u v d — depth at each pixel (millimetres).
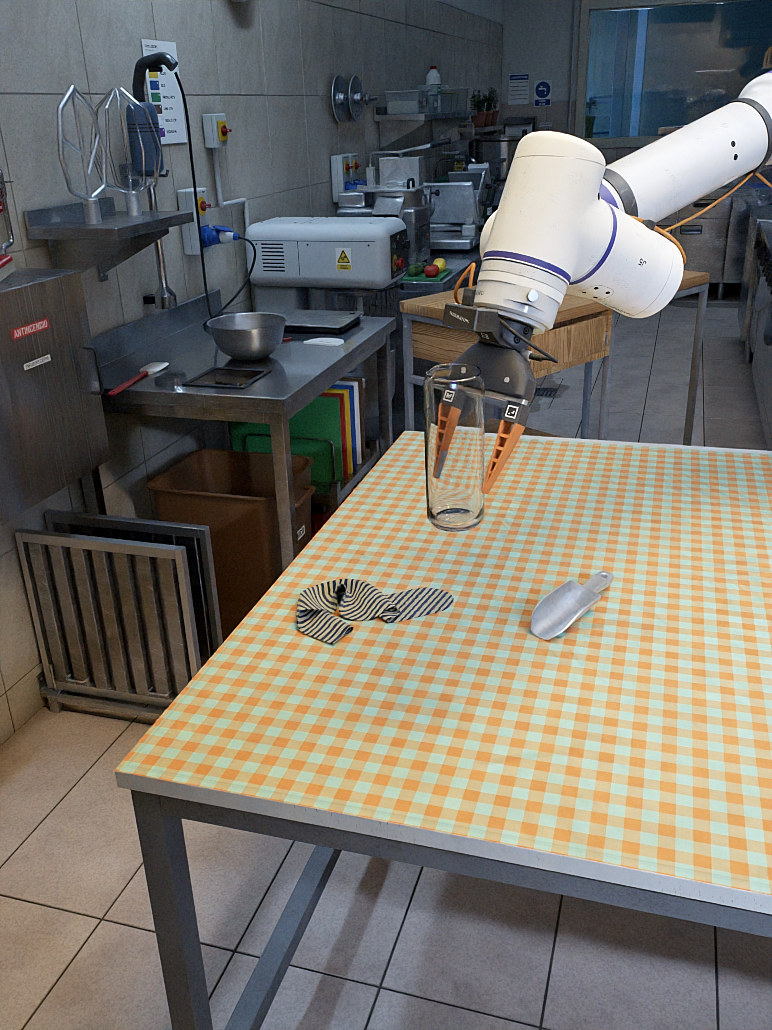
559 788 1057
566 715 1182
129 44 2790
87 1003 1784
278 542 2708
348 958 1856
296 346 2913
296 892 1731
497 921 1927
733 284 8184
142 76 2699
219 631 2573
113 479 2912
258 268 3548
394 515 1778
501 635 1364
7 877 2085
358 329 3110
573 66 7883
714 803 1028
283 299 3628
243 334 2670
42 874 2089
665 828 995
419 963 1840
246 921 1948
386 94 5127
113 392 2467
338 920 1942
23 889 2051
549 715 1183
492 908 1959
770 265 4624
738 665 1274
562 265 987
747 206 7301
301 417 3070
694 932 1889
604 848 971
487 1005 1751
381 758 1115
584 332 2885
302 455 3126
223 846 2148
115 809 2275
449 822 1012
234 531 2694
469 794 1052
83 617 2513
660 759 1098
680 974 1801
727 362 5901
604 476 1929
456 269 4180
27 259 2440
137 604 2450
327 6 4216
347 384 3183
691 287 3236
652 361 5995
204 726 1185
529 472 1963
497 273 988
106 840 2179
